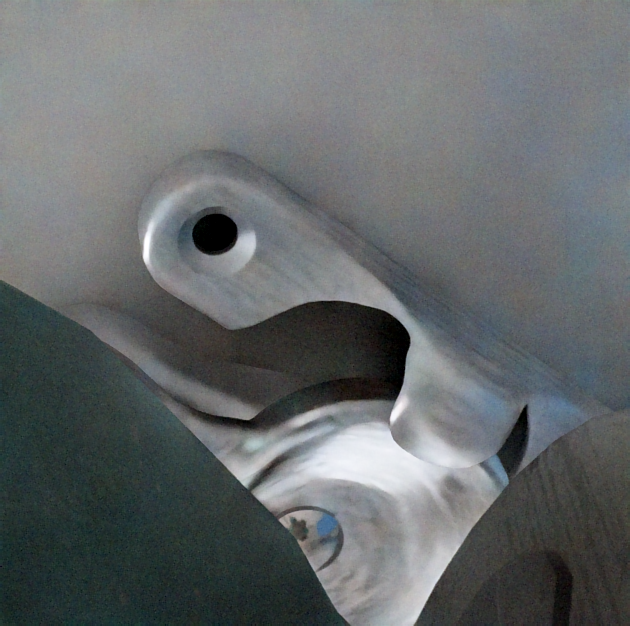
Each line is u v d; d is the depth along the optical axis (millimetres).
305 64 126
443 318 133
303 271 128
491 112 131
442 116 131
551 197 137
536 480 52
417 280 137
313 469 133
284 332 140
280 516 136
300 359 142
